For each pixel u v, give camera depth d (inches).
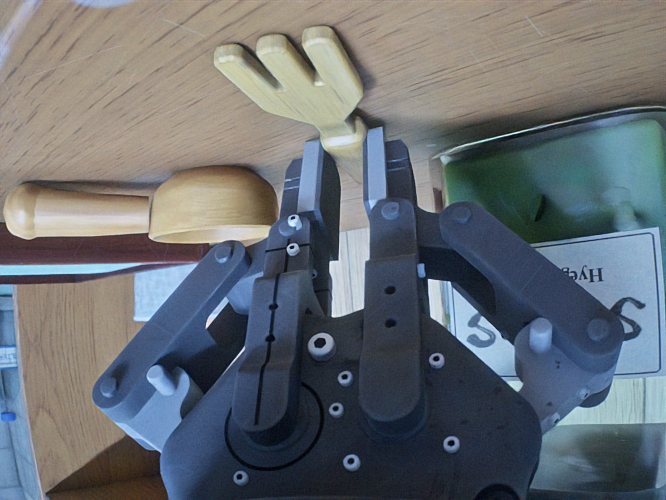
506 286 5.04
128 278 32.48
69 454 28.12
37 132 6.60
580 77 6.14
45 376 28.00
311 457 4.38
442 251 5.82
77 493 27.16
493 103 7.12
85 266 20.41
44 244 13.82
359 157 7.44
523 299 4.85
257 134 7.88
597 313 4.51
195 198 9.02
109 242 15.08
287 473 4.32
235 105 6.56
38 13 3.73
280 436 4.43
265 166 9.93
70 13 3.85
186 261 16.63
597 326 4.36
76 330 29.74
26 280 24.89
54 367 28.47
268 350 4.94
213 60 5.19
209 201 9.01
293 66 5.01
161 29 4.41
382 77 6.01
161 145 7.95
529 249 5.20
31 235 9.00
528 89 6.58
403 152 6.99
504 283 5.04
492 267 5.18
